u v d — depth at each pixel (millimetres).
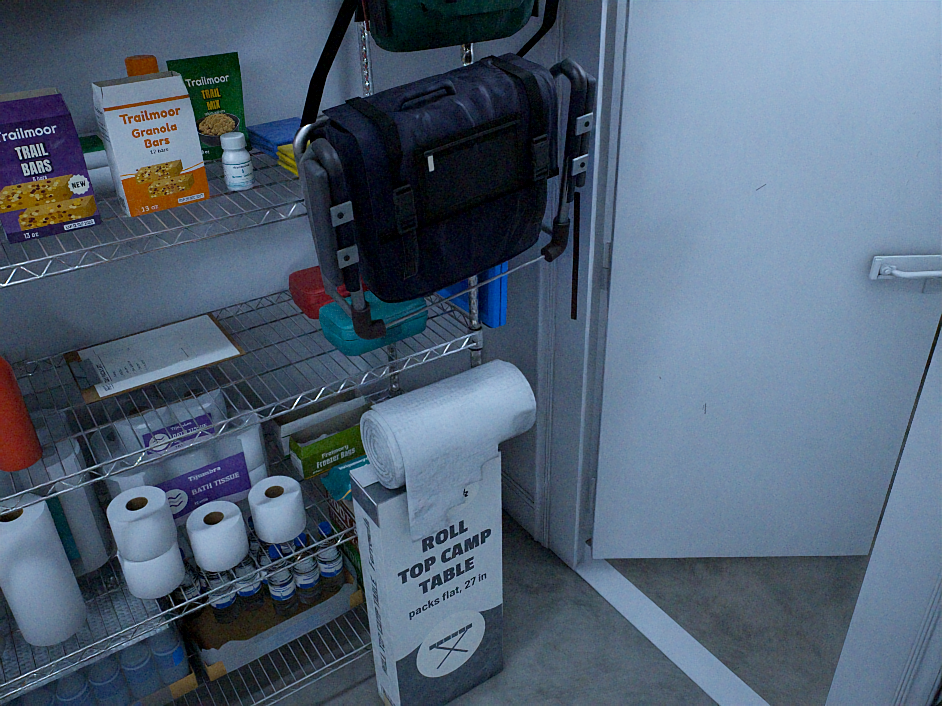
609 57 1681
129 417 1516
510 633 2199
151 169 1321
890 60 1644
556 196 1901
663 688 2040
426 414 1584
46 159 1225
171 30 1614
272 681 2085
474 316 1744
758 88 1674
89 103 1586
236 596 2119
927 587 1385
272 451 2180
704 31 1618
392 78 1927
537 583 2350
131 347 1725
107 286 1752
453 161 1274
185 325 1805
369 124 1202
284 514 1716
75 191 1267
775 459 2167
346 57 1841
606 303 2089
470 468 1653
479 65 1337
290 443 1934
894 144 1732
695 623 2213
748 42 1628
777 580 2339
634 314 1945
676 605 2268
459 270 1422
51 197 1251
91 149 1438
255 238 1899
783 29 1615
